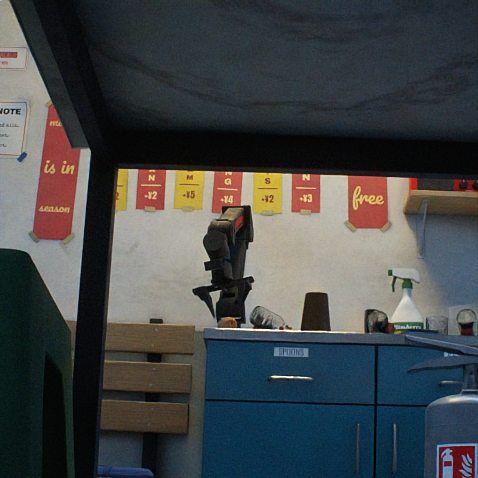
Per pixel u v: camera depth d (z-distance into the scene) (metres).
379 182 3.501
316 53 1.062
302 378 2.849
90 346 1.184
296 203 3.484
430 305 3.383
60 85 1.152
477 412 2.315
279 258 3.433
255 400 2.874
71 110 1.215
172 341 3.301
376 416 2.864
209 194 3.497
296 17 0.993
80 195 3.501
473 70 1.080
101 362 1.186
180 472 3.238
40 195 3.501
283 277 3.415
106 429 3.227
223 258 3.049
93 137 1.179
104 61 1.094
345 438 2.841
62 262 3.436
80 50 1.021
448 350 2.482
